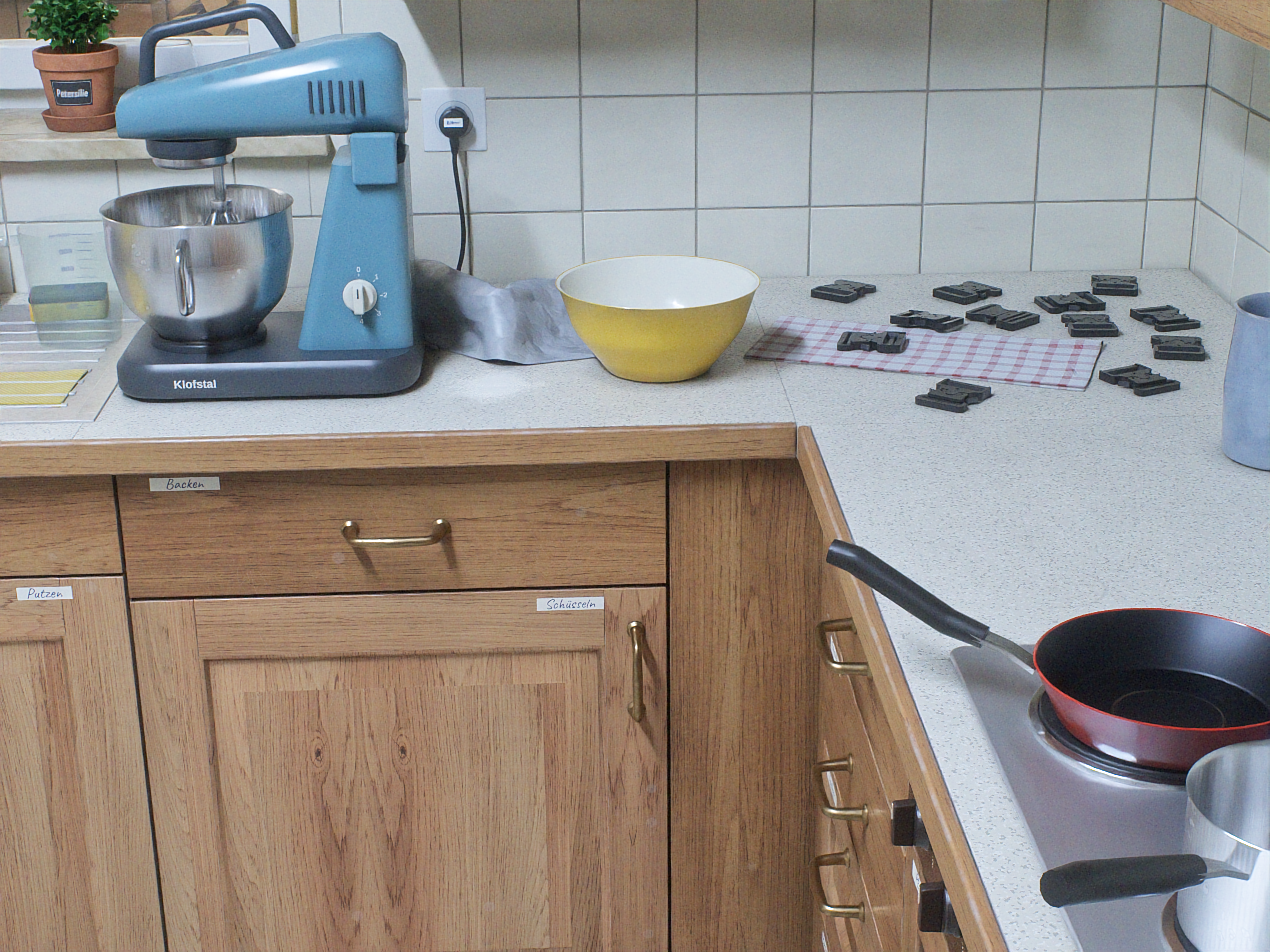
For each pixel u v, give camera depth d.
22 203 2.631
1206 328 2.457
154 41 2.178
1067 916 1.249
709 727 2.299
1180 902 1.212
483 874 2.355
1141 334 2.436
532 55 2.591
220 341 2.257
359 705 2.268
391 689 2.262
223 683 2.256
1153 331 2.447
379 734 2.282
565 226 2.675
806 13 2.588
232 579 2.204
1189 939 1.199
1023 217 2.698
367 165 2.170
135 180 2.627
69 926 2.357
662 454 2.142
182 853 2.325
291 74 2.151
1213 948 1.177
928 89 2.632
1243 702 1.485
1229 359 2.003
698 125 2.634
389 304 2.240
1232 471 1.994
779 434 2.139
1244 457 1.999
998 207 2.692
